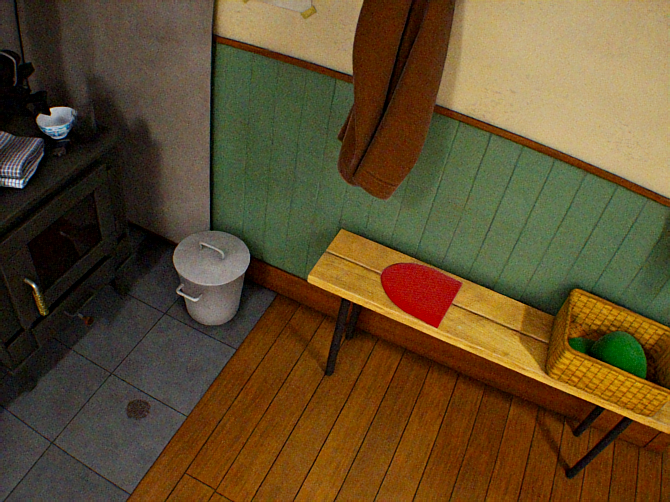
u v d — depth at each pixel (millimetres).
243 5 1416
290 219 1838
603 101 1181
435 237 1634
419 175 1526
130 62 1659
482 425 1788
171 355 1801
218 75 1594
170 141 1802
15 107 1287
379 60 1136
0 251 1215
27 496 1353
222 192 1897
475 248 1596
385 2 1073
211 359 1817
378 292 1546
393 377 1885
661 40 1035
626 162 1243
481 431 1770
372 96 1180
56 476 1418
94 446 1513
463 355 1878
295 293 2046
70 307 1599
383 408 1787
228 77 1584
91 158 1431
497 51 1222
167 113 1730
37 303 1373
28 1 1668
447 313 1526
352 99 1465
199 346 1847
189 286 1769
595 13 1068
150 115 1767
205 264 1765
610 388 1335
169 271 2074
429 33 1088
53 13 1658
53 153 1397
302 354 1899
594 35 1099
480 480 1636
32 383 1600
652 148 1191
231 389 1752
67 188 1392
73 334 1789
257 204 1859
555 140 1294
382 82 1164
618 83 1139
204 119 1681
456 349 1874
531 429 1799
